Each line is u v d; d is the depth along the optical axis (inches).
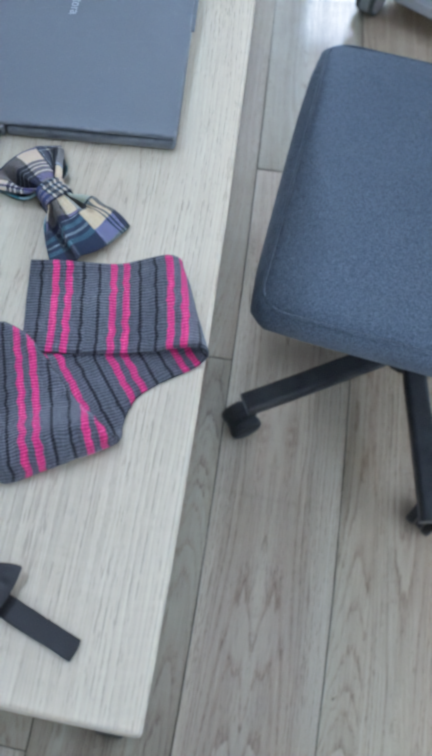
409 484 51.19
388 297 37.03
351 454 52.56
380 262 37.94
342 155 41.34
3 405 24.20
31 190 27.76
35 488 23.09
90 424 23.00
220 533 50.47
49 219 27.30
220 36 32.10
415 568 48.35
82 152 29.39
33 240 27.54
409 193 39.76
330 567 48.84
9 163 28.67
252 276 60.13
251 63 71.32
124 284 26.10
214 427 54.21
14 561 22.02
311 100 44.29
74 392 24.41
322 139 42.15
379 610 47.21
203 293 26.10
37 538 22.33
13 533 22.44
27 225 27.88
